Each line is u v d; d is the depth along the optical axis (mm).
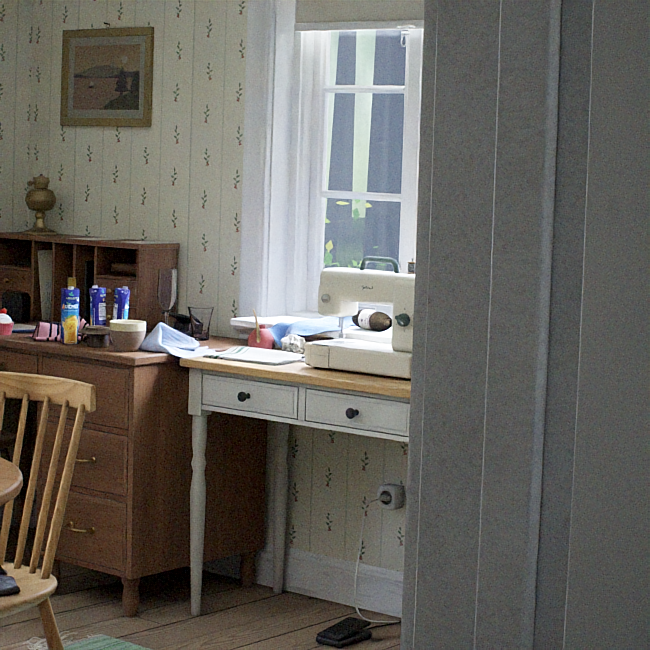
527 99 850
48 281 5631
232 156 5274
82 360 4874
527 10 847
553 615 871
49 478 3545
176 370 4875
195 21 5342
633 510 779
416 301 926
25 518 3567
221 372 4762
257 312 5225
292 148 5231
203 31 5323
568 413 860
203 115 5341
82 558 4920
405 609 941
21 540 3560
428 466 916
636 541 778
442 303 905
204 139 5343
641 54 766
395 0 4926
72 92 5697
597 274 791
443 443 909
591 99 790
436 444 912
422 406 926
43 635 4627
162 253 5363
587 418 799
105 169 5627
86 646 4523
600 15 784
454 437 904
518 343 861
